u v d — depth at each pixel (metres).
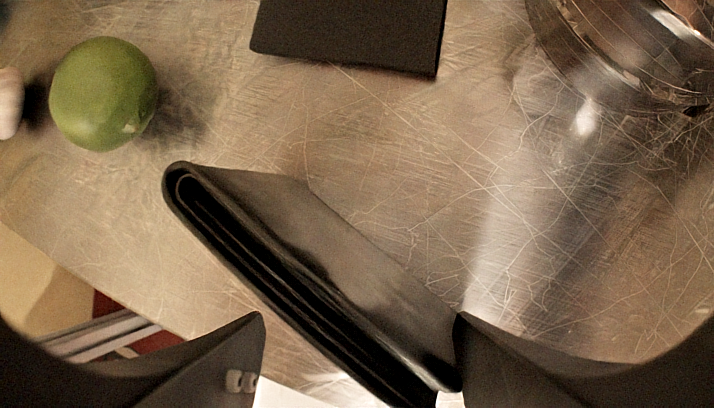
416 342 0.129
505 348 0.091
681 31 0.085
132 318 0.609
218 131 0.230
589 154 0.187
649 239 0.180
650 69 0.120
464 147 0.201
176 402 0.071
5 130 0.248
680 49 0.096
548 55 0.186
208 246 0.132
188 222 0.135
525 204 0.195
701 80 0.106
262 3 0.211
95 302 1.218
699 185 0.172
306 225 0.160
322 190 0.217
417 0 0.194
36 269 0.944
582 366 0.069
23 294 0.904
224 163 0.229
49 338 0.458
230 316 0.230
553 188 0.192
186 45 0.235
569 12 0.138
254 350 0.126
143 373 0.065
